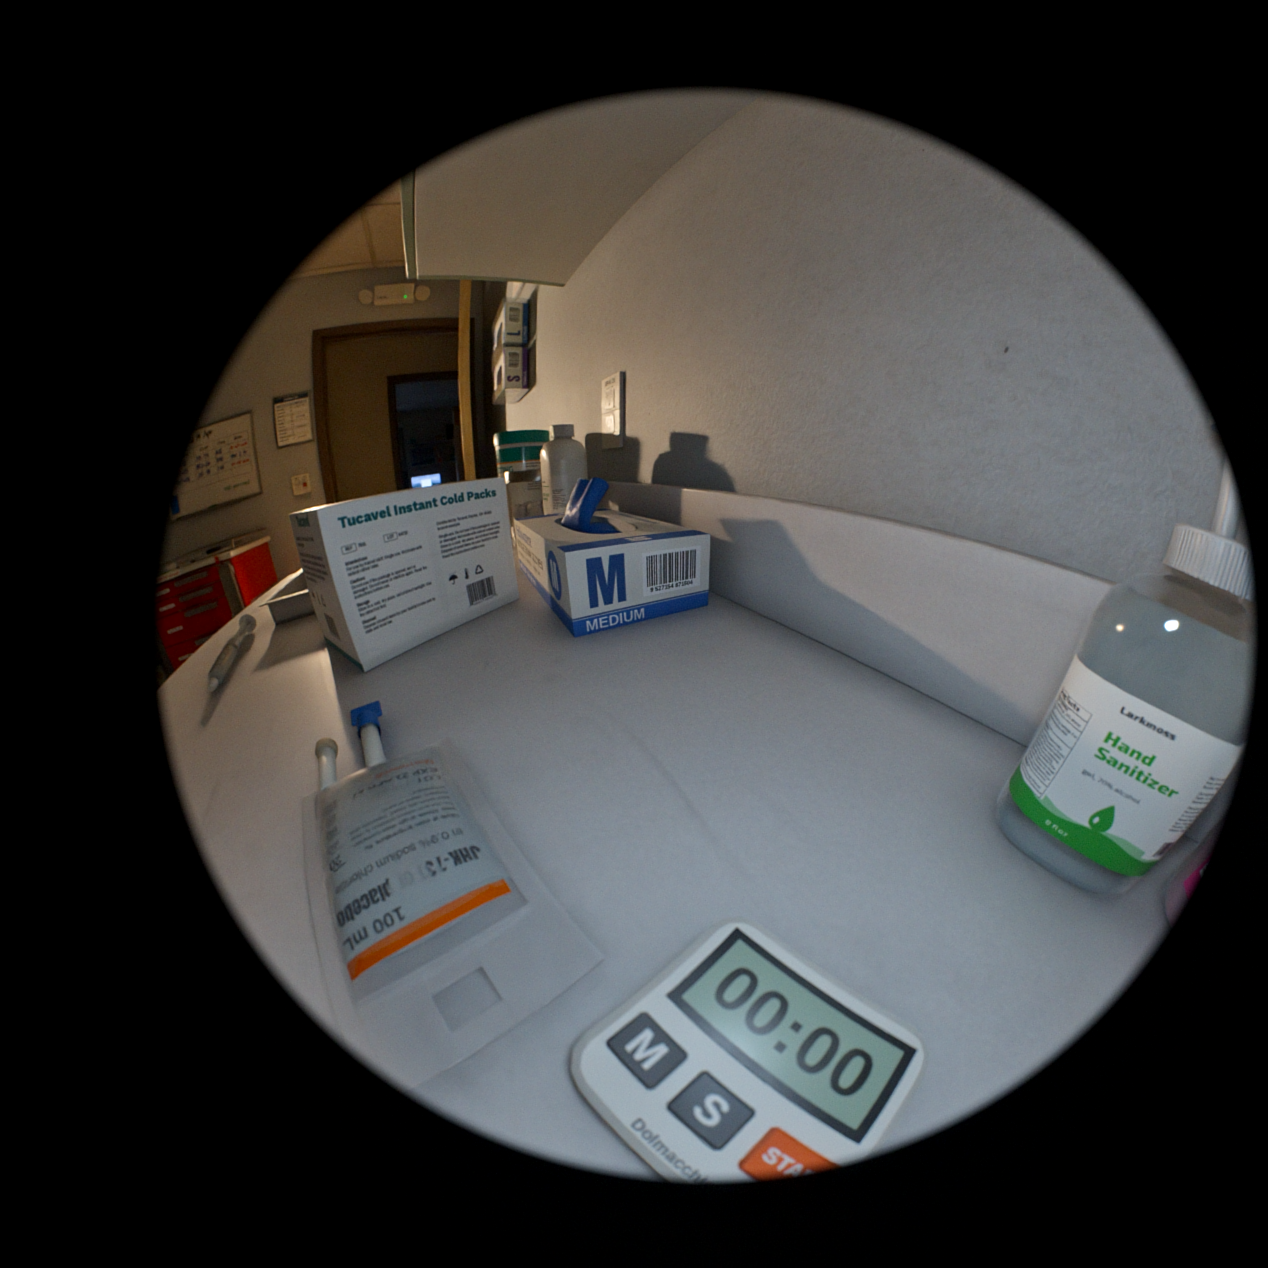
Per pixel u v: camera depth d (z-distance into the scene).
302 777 0.119
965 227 0.116
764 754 0.169
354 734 0.154
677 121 0.179
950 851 0.114
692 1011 0.061
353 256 0.906
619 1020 0.059
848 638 0.253
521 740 0.168
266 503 1.262
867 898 0.102
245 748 0.122
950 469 0.187
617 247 0.387
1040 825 0.098
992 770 0.150
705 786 0.150
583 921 0.094
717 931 0.081
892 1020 0.056
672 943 0.090
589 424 0.589
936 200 0.118
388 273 1.159
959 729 0.181
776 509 0.277
